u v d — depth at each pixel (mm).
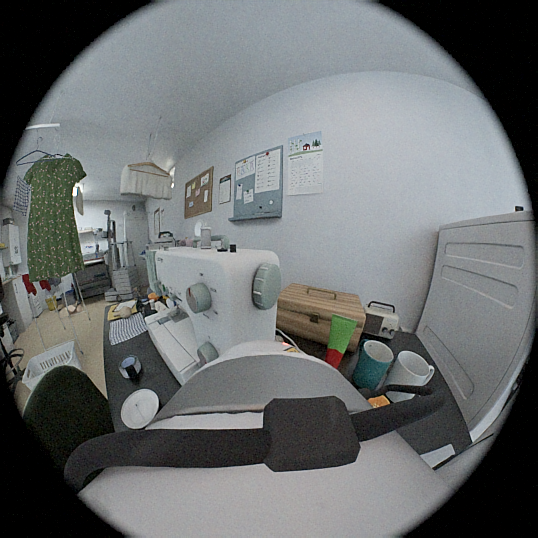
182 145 1193
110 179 1294
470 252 172
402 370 174
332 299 455
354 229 647
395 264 551
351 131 504
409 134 324
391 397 180
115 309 473
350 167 576
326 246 754
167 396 208
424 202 392
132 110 473
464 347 151
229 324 152
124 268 2009
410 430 102
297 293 512
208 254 159
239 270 149
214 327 171
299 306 433
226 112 831
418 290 488
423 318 437
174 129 900
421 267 465
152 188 921
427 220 403
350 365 309
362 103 401
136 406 158
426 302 434
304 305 422
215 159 1096
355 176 575
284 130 710
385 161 459
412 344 321
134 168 727
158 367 274
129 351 290
